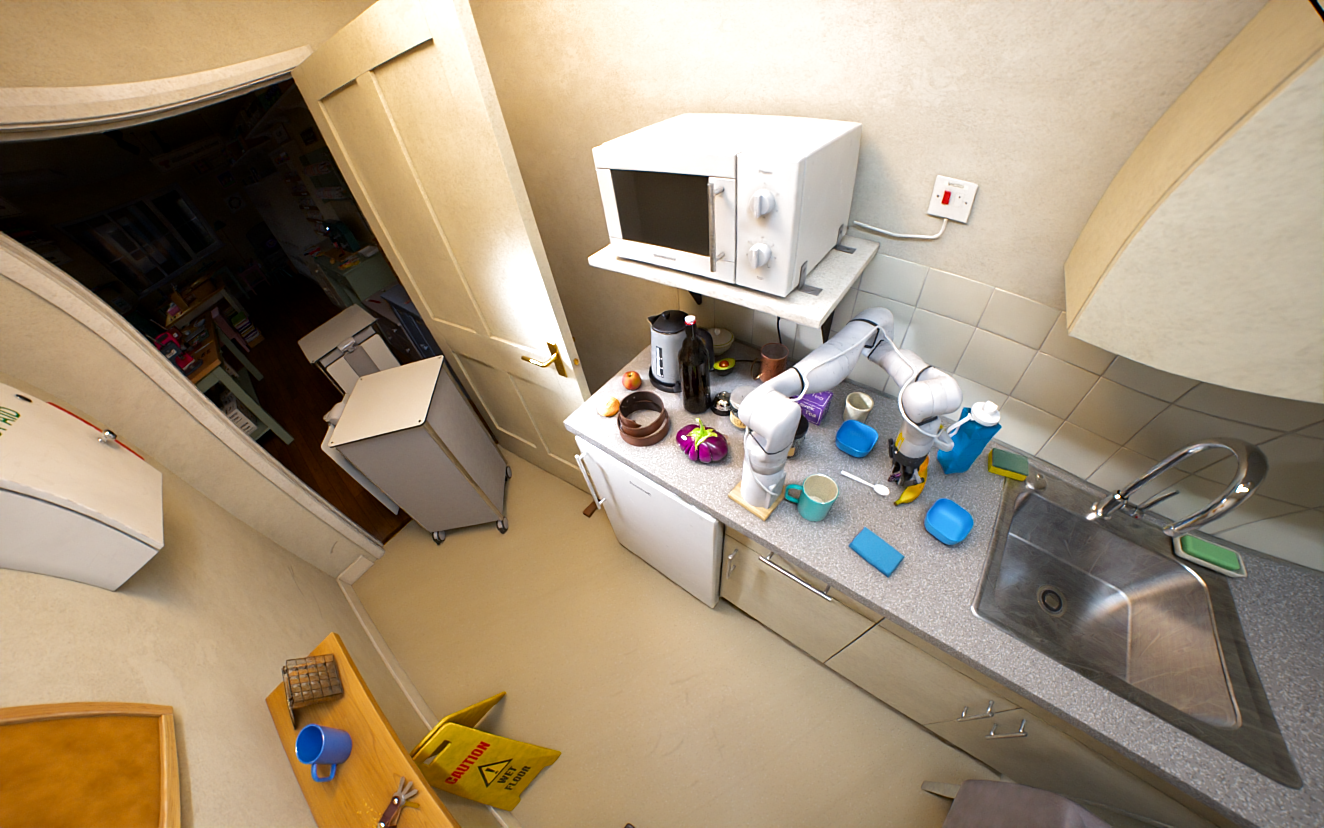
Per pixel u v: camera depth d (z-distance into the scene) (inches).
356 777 27.24
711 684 59.25
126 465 29.36
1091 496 31.97
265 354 165.09
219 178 200.62
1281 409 20.55
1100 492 32.08
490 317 56.20
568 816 49.94
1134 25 15.93
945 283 32.64
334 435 59.18
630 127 42.74
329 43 31.35
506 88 48.85
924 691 38.75
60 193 155.20
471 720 53.00
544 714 59.81
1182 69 15.92
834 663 50.60
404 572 80.33
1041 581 34.12
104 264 176.24
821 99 29.03
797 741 52.00
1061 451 33.56
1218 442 20.62
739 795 48.84
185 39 30.75
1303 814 17.87
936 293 33.83
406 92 32.71
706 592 60.63
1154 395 24.61
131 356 37.80
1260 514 24.24
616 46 36.04
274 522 62.48
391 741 29.07
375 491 71.89
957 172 26.15
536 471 92.39
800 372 31.63
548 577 75.23
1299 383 14.09
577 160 51.22
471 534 84.04
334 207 136.22
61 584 22.08
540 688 62.52
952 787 37.96
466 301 55.70
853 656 44.97
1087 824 22.50
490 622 71.03
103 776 16.66
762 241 27.40
